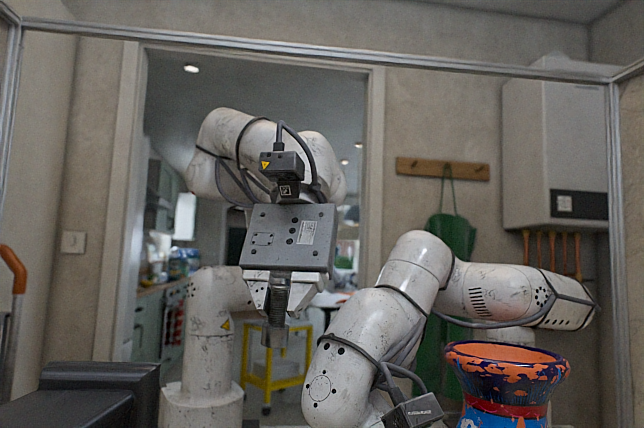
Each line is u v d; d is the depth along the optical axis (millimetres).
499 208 1930
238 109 3525
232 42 804
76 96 1683
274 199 527
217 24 1808
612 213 869
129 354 2264
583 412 1889
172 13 1781
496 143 1963
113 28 776
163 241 6201
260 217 496
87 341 1595
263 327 432
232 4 1828
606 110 895
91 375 369
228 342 654
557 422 1864
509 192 1876
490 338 724
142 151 2284
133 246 2220
